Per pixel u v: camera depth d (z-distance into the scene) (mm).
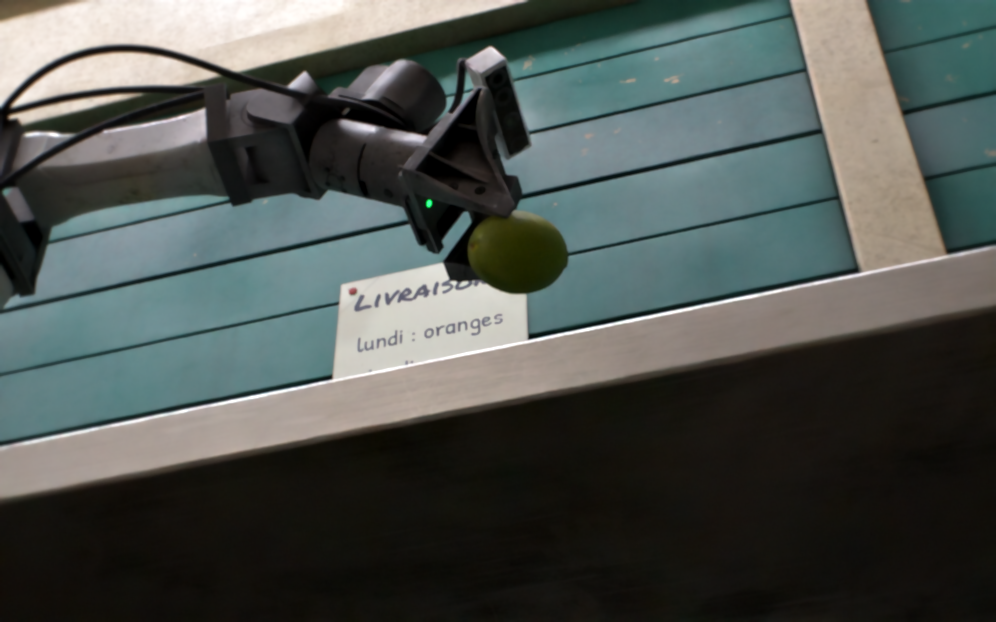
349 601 841
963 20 1701
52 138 1244
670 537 803
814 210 1557
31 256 1231
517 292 1067
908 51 1688
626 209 1639
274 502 777
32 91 2080
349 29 1968
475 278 1138
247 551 806
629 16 1881
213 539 799
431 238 1141
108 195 1232
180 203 1868
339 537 799
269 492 771
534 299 1579
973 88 1618
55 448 790
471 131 1110
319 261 1720
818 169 1600
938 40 1692
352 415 747
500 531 797
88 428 1639
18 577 820
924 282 705
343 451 749
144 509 780
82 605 840
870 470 765
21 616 847
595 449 750
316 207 1787
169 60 2038
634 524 794
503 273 1052
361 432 739
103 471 768
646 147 1698
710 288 1521
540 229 1059
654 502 781
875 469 764
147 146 1220
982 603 851
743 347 708
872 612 856
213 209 1840
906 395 725
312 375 1592
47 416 1662
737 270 1528
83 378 1689
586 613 852
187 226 1831
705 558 817
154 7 2250
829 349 701
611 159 1701
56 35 2273
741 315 722
